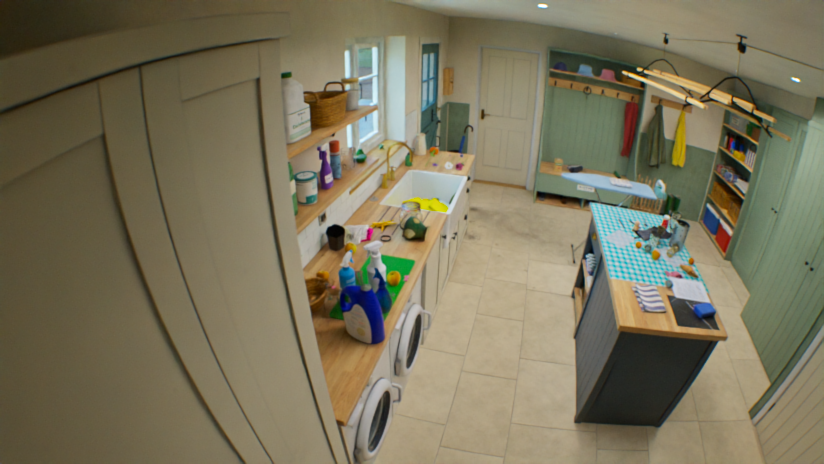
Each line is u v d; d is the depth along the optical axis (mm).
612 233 2486
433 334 2943
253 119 638
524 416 2249
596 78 4154
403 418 2262
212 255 593
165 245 472
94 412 334
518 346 2816
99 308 360
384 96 3392
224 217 612
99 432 337
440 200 3488
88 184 326
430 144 4613
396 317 1767
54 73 220
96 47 261
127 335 411
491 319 3091
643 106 4118
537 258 3884
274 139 704
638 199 4961
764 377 2131
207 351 585
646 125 4432
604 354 1952
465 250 4005
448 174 3369
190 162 506
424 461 1983
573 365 2615
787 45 772
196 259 544
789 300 2041
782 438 1391
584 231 4406
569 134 4855
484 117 5218
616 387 1937
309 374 1002
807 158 1873
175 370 512
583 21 2702
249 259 702
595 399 2025
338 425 1288
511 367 2633
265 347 788
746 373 2228
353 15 2079
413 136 3797
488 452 2027
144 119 390
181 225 501
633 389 1912
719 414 1958
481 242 4147
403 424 2221
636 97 4269
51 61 211
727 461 1595
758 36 864
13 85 178
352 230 2344
